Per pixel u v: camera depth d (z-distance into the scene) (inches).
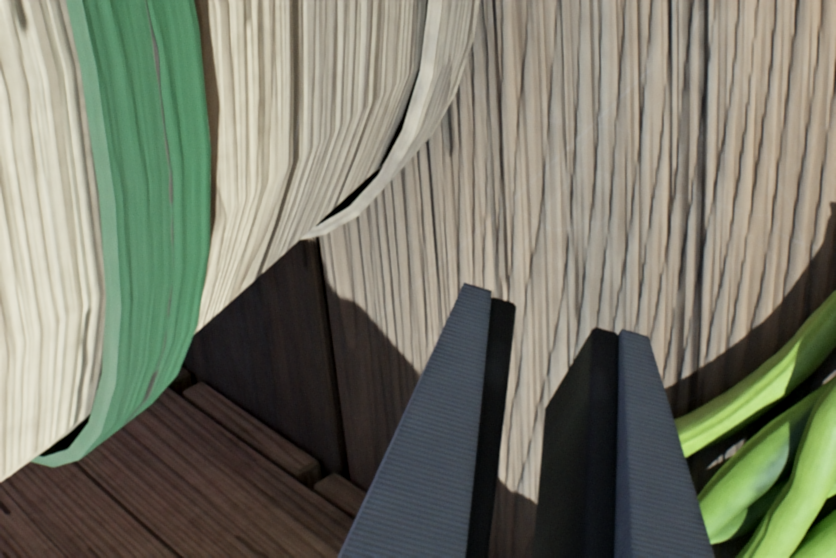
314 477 14.76
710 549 2.33
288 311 14.37
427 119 10.00
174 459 14.98
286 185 8.41
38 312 6.42
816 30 7.73
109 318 6.90
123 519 13.80
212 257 7.92
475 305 2.89
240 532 13.49
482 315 2.87
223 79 7.23
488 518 2.37
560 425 2.94
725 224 8.80
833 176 7.93
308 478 14.68
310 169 8.67
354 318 13.23
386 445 13.53
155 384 8.04
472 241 11.22
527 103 10.12
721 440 9.08
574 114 9.73
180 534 13.50
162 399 16.37
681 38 8.65
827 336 7.94
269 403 15.54
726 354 9.13
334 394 14.34
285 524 13.59
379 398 13.33
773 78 8.11
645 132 9.18
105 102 6.15
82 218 6.50
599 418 2.69
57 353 6.83
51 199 6.25
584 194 9.89
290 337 14.53
